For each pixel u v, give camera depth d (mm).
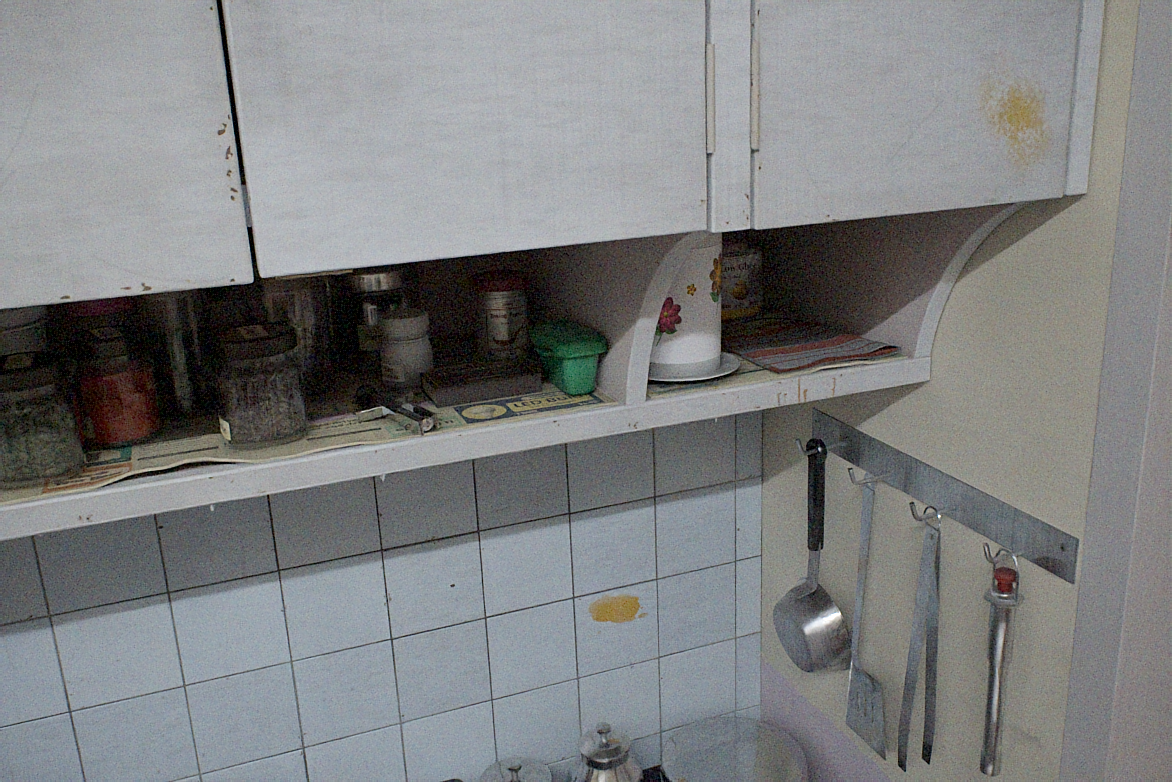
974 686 986
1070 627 861
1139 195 738
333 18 553
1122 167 750
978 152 733
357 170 577
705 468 1276
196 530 1068
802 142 680
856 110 688
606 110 624
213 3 534
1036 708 912
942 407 971
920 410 1002
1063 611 866
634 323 825
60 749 1074
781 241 1151
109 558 1043
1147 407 757
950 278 920
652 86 631
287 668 1143
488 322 986
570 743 1307
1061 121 753
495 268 1115
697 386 901
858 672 1129
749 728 1301
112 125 531
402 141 583
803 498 1227
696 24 632
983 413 921
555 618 1252
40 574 1024
